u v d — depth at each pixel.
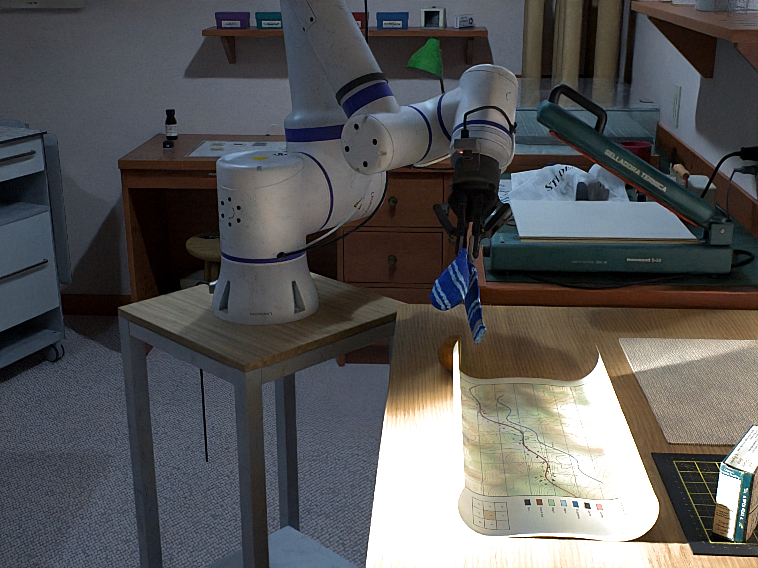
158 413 3.379
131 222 3.634
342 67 1.646
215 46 3.908
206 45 3.909
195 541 2.649
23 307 3.582
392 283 3.634
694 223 1.855
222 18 3.734
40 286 3.644
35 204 3.646
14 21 3.928
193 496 2.866
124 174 3.568
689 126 2.739
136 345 1.906
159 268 4.011
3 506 2.821
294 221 1.796
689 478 1.195
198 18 3.879
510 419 1.345
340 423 3.302
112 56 3.946
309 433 3.235
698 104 2.649
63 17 3.911
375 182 1.954
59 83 3.994
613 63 3.439
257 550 1.750
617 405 1.302
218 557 2.579
